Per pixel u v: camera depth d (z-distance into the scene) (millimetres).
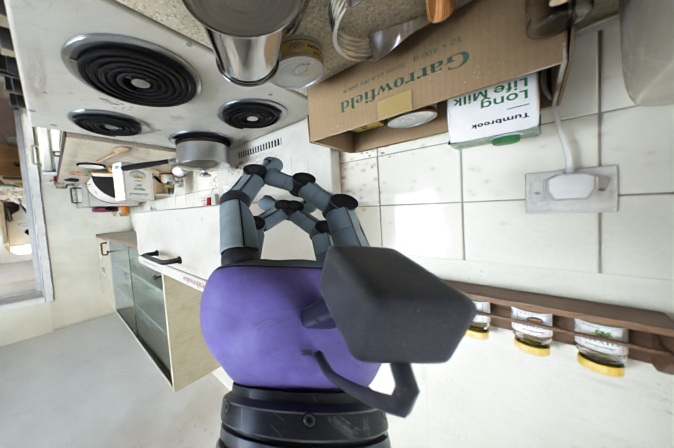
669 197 298
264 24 211
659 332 275
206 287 101
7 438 965
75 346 1642
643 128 307
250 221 123
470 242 444
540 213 377
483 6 267
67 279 1944
